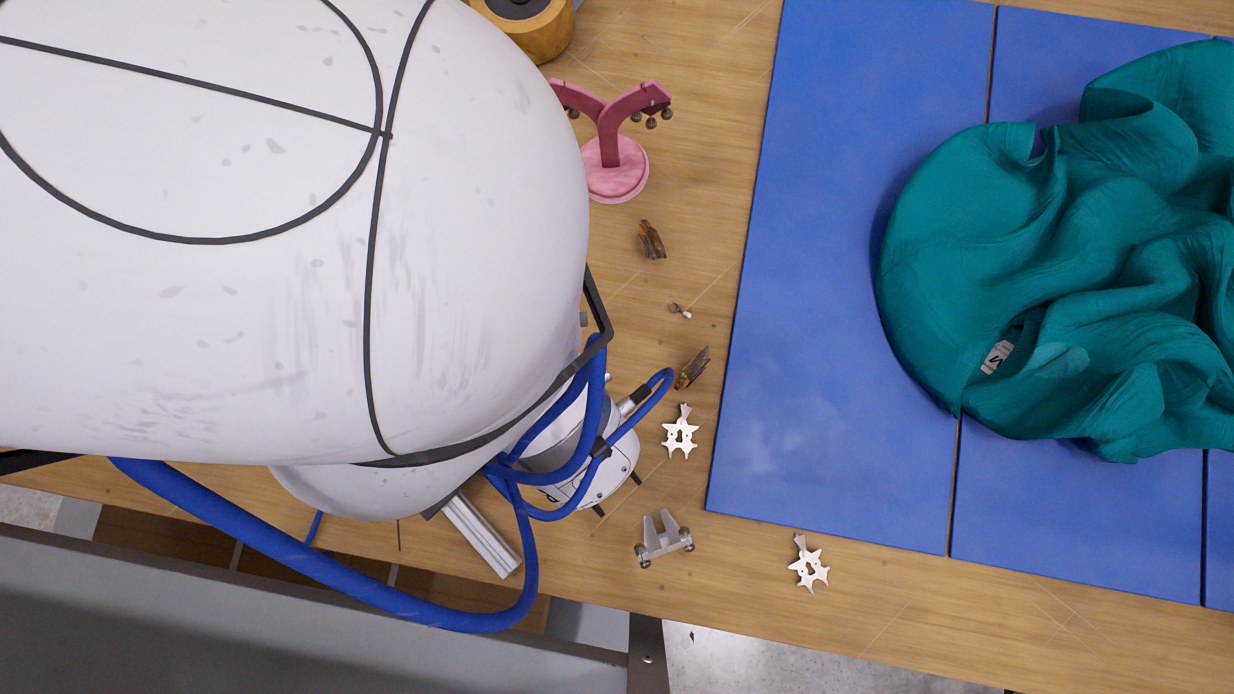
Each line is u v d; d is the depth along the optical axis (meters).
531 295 0.070
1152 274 0.435
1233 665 0.476
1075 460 0.501
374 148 0.055
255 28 0.053
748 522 0.504
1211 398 0.437
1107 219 0.483
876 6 0.579
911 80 0.565
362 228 0.055
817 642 0.486
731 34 0.583
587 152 0.552
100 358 0.051
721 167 0.560
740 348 0.525
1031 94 0.559
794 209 0.546
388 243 0.057
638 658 0.460
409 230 0.058
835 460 0.506
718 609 0.493
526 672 0.447
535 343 0.076
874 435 0.509
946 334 0.480
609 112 0.450
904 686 1.296
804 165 0.553
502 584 0.501
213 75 0.051
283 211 0.052
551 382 0.144
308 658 0.452
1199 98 0.482
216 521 0.114
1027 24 0.572
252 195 0.051
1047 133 0.508
